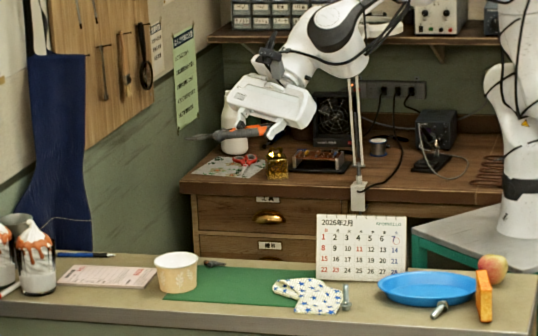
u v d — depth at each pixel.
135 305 2.690
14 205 3.088
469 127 4.415
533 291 2.665
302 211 4.016
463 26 4.221
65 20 3.291
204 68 4.399
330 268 2.767
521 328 2.496
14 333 2.780
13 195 3.082
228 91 4.292
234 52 4.573
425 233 3.210
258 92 2.878
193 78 4.285
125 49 3.625
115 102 3.622
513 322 2.524
